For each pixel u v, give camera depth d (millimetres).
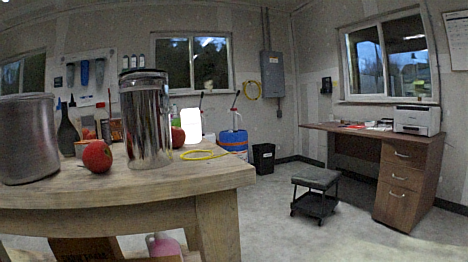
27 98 259
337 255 1132
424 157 1008
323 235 1394
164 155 422
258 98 3123
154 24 2421
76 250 606
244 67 2986
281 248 1315
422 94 10491
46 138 316
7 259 416
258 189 2433
